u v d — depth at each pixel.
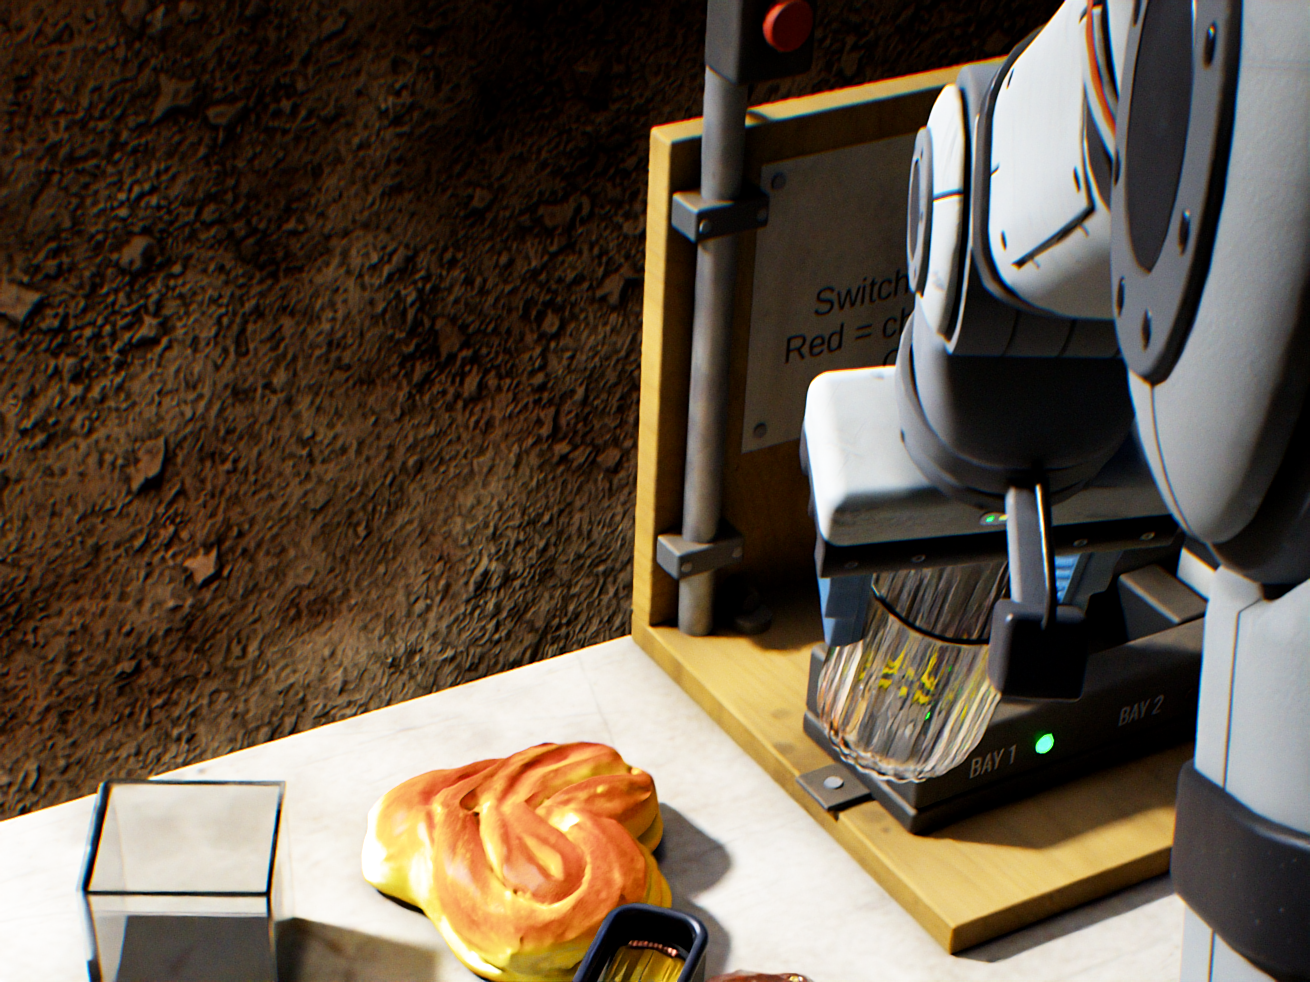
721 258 1.112
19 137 1.547
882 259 1.187
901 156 1.154
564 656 1.268
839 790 1.153
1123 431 0.664
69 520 1.643
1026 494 0.677
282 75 1.634
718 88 1.060
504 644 1.853
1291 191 0.225
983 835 1.138
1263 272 0.231
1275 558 0.256
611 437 1.884
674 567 1.214
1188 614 1.190
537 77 1.757
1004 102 0.533
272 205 1.672
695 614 1.243
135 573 1.678
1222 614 0.281
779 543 1.268
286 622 1.748
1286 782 0.256
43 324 1.614
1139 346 0.266
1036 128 0.489
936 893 1.105
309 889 1.118
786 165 1.123
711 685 1.221
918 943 1.106
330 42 1.639
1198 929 0.291
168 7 1.567
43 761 1.670
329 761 1.191
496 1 1.696
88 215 1.599
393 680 1.797
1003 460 0.665
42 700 1.661
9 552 1.624
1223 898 0.270
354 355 1.747
